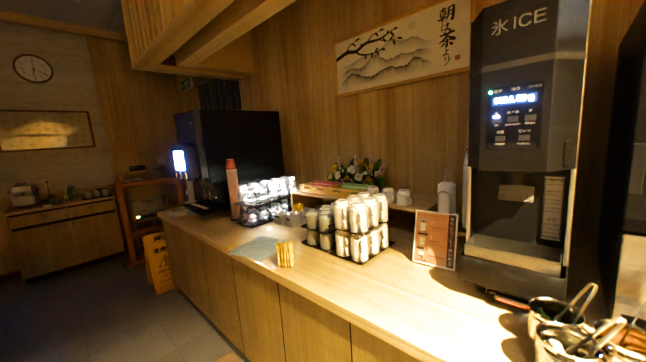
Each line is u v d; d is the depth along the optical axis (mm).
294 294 1148
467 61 1402
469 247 868
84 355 1875
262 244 1503
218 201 2138
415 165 1714
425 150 1653
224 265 1637
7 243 3121
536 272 753
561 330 623
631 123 641
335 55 1987
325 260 1256
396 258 1226
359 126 1968
